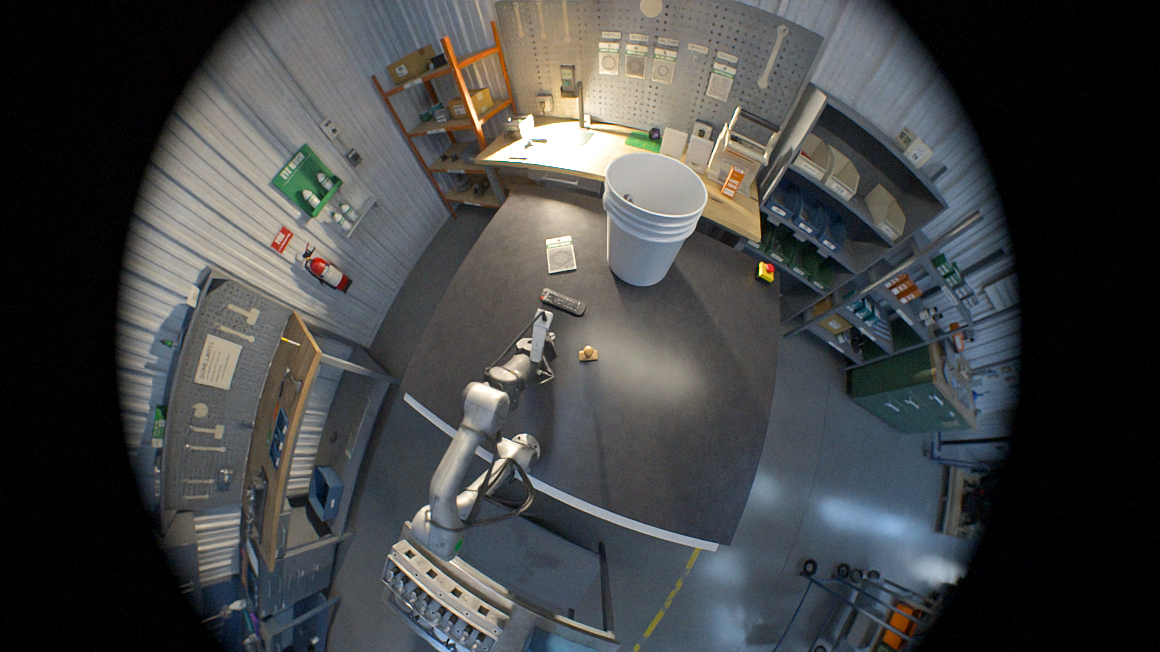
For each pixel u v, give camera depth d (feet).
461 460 0.967
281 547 1.878
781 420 4.372
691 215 1.609
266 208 2.011
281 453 2.276
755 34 1.158
